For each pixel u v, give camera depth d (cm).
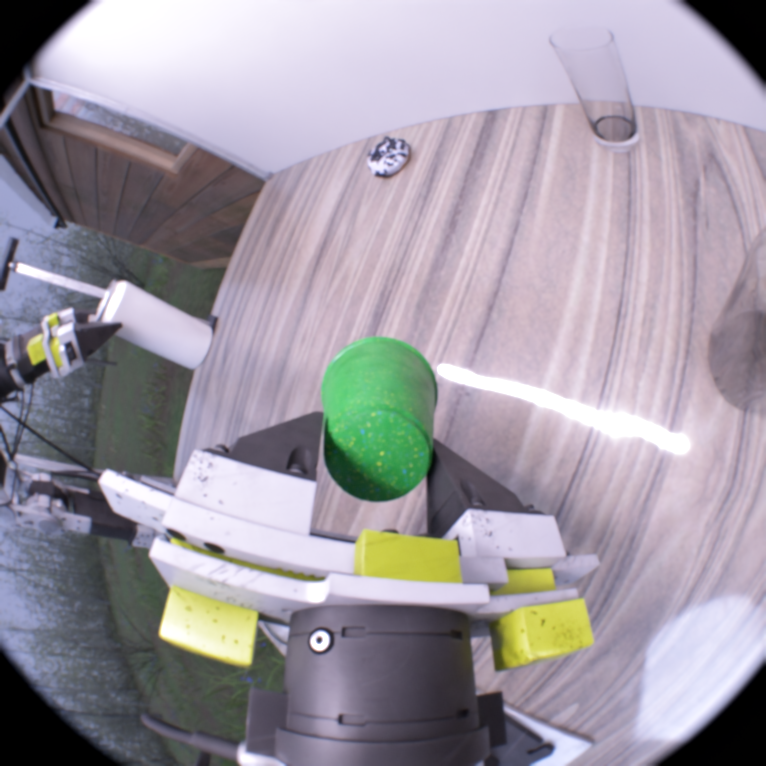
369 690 5.4
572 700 18.8
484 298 36.3
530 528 11.8
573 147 31.3
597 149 29.2
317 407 49.9
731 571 14.1
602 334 27.5
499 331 34.5
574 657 21.0
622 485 23.8
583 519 25.3
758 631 8.7
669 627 16.2
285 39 32.1
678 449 21.0
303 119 55.5
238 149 72.3
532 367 31.6
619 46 17.8
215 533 8.0
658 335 23.9
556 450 28.5
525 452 30.3
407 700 5.3
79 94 35.5
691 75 14.8
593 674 18.9
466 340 36.8
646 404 23.8
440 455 16.3
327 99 47.7
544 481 28.5
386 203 49.9
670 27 10.5
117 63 30.7
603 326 27.6
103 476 8.5
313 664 6.3
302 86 44.5
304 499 10.2
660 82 19.1
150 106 50.0
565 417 28.6
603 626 20.6
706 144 19.5
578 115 31.0
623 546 22.1
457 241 40.0
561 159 32.3
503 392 33.0
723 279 19.6
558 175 32.4
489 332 35.2
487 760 18.1
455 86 37.5
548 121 33.9
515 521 11.9
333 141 62.4
